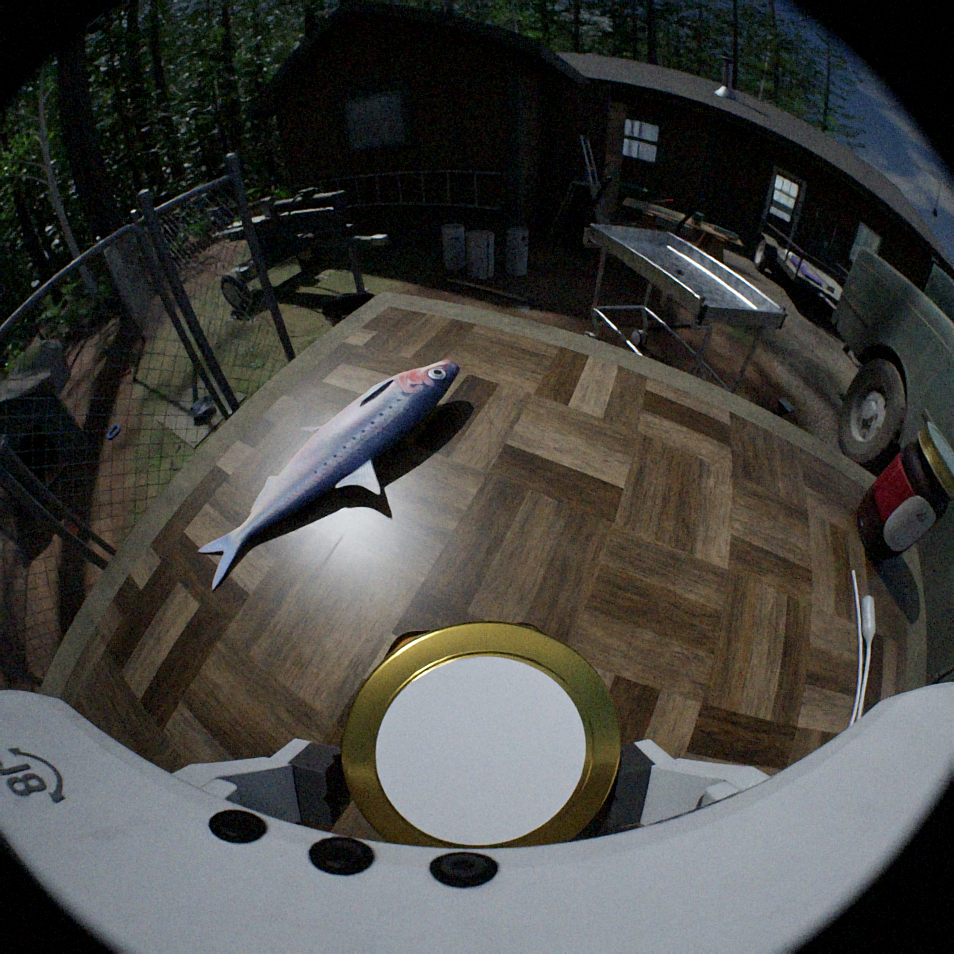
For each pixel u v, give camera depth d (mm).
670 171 4482
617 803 54
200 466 280
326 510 246
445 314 400
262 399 327
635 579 205
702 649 172
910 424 804
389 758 54
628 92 3373
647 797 53
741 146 3406
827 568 185
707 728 142
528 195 3044
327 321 2457
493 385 316
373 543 230
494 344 355
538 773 53
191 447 1766
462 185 2936
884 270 884
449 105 2238
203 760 138
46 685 138
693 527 223
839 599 167
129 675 164
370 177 3203
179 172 6784
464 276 2803
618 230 1584
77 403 2338
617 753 55
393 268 3011
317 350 371
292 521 241
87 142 1374
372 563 221
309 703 169
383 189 3283
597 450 267
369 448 247
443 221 3360
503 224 3116
